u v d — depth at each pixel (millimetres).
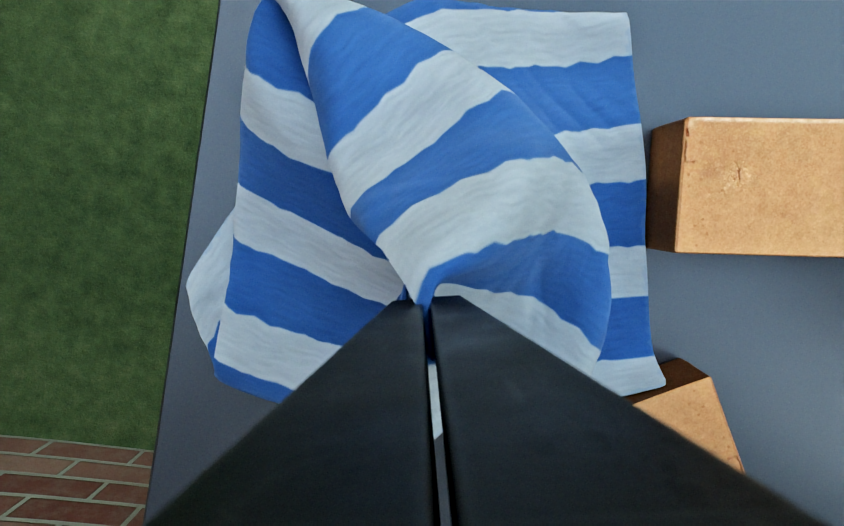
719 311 215
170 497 222
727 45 204
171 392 217
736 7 202
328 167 171
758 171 184
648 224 207
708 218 186
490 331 72
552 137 149
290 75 163
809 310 215
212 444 220
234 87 204
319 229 191
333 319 205
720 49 204
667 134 194
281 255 202
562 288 174
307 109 166
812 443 221
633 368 209
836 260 213
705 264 213
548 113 194
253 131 177
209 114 205
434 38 174
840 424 220
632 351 213
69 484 1010
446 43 174
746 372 218
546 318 180
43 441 1149
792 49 204
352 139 151
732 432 221
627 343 214
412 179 135
